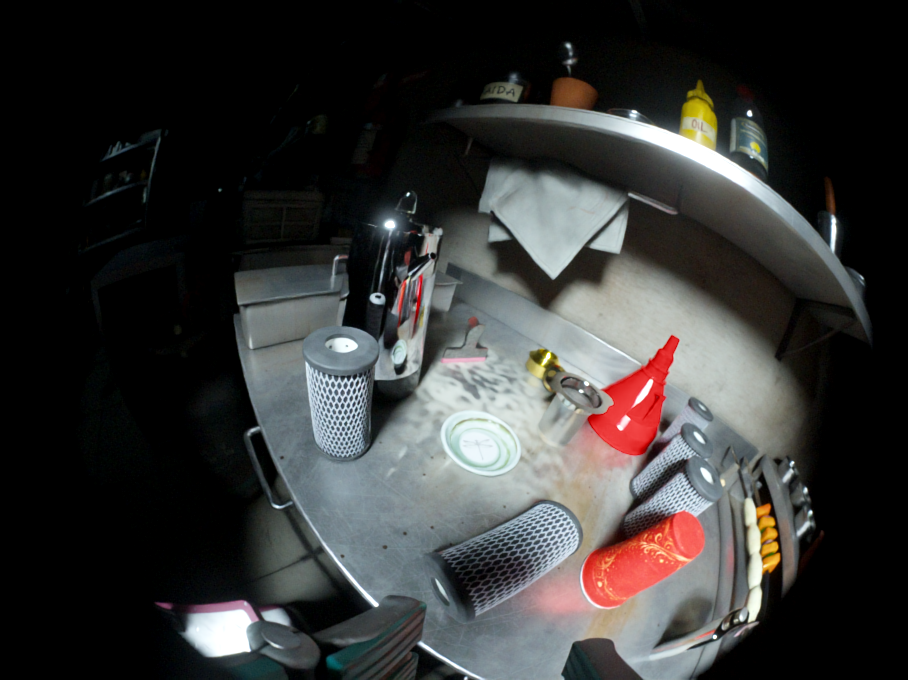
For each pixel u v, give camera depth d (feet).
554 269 1.358
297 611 0.954
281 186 7.011
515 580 0.387
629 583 0.367
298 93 3.022
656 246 1.381
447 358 1.425
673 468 0.709
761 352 0.930
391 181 2.920
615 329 1.714
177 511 1.129
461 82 1.080
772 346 0.850
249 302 0.852
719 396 1.211
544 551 0.455
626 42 0.715
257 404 0.753
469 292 2.433
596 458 1.051
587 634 0.309
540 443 1.069
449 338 1.714
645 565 0.359
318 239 2.927
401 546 0.537
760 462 0.838
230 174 17.369
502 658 0.260
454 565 0.394
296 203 2.181
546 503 0.619
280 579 1.377
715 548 0.502
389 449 0.831
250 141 16.825
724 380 1.177
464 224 2.371
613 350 1.700
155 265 1.128
